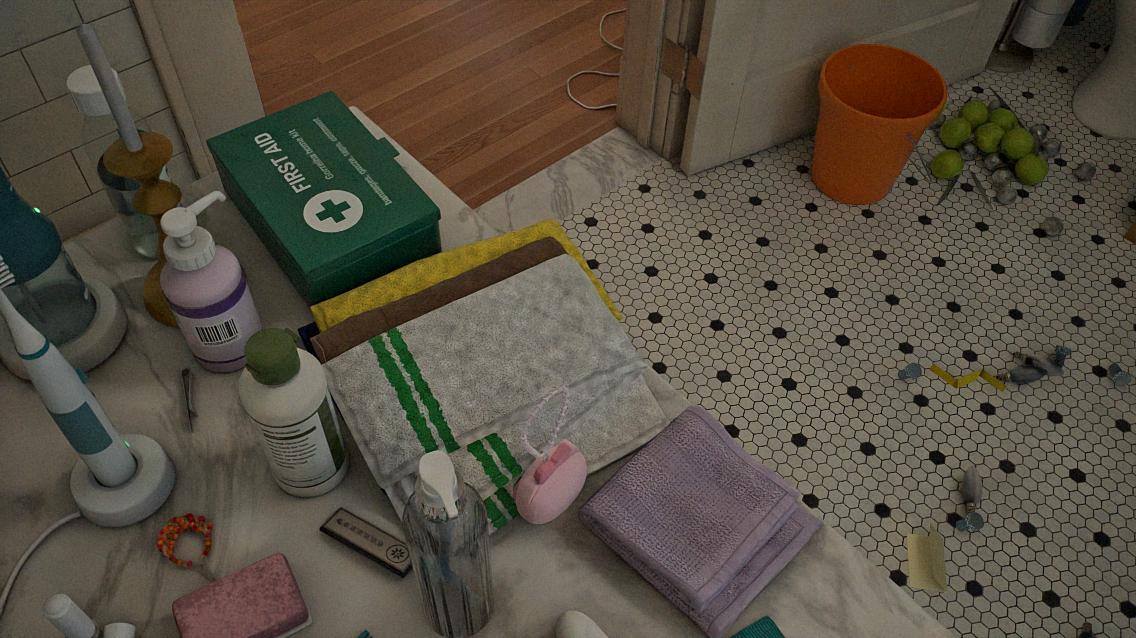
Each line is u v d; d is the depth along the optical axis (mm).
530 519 688
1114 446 1792
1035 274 2058
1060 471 1756
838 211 2161
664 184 2200
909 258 2077
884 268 2057
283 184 851
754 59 2036
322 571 692
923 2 2168
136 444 723
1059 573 1631
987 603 1594
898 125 1941
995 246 2106
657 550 679
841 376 1876
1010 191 2157
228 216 910
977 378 1876
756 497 716
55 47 1126
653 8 1989
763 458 1756
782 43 2042
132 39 1184
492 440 730
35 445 751
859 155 2039
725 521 704
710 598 668
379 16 2577
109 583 683
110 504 693
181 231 691
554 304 775
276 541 706
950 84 2460
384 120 2313
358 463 748
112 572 688
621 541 683
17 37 1090
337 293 828
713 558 684
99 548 699
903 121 1935
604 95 2395
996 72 2497
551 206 2139
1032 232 2136
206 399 781
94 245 883
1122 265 2081
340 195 844
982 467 1756
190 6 1202
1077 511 1705
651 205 2157
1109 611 1591
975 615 1581
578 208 2144
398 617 673
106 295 813
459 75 2429
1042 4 2405
